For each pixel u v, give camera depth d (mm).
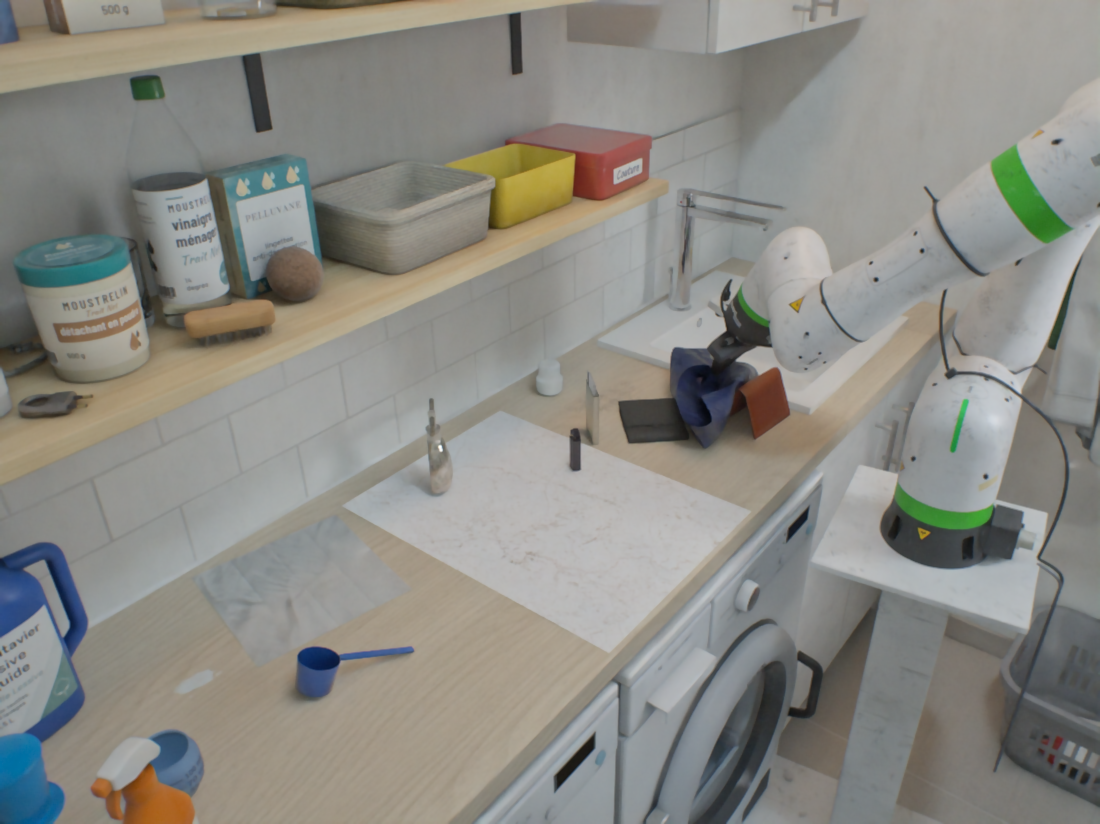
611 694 1133
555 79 1593
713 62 1994
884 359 1806
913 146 1936
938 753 2052
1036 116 1764
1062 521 2064
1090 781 1897
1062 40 1685
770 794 1954
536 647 1131
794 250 1324
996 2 1727
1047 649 2151
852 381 1728
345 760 987
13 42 801
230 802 942
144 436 1158
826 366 2068
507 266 1632
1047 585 2151
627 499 1403
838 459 1676
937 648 1374
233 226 1051
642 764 1290
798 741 2090
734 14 1426
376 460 1512
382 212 1159
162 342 995
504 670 1098
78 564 1139
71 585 1029
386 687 1078
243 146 1154
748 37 1483
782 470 1466
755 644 1455
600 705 1117
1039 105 1753
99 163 1018
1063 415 1672
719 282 2134
